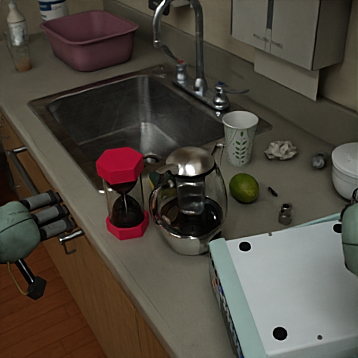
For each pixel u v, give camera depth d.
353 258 0.413
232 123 1.052
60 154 1.130
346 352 0.582
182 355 0.665
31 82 1.503
